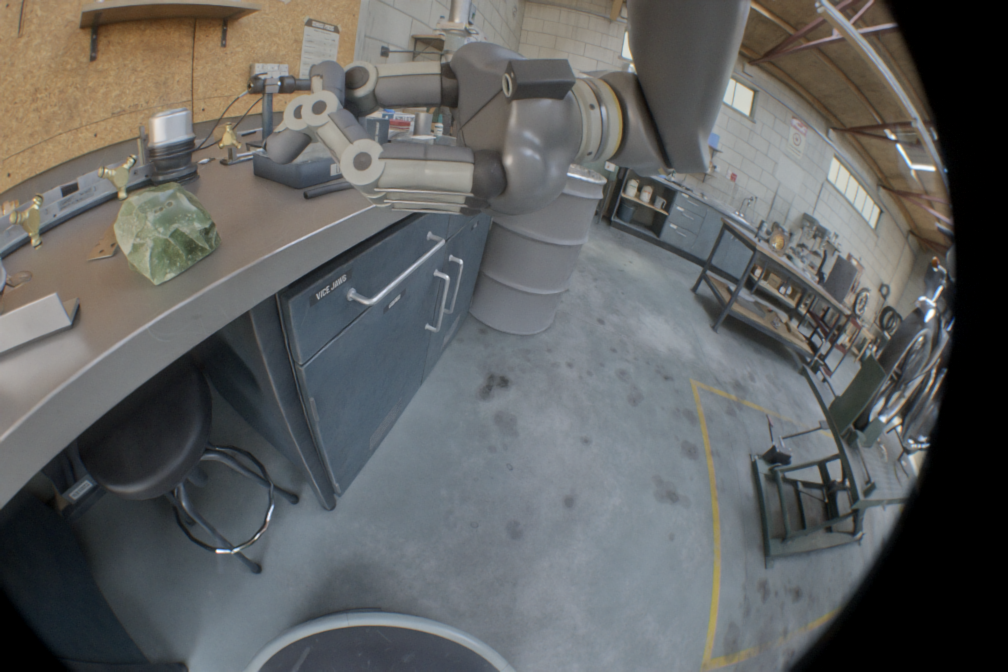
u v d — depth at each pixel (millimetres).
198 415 349
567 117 133
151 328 138
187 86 598
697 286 2349
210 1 429
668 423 1074
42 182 282
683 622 272
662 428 1052
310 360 389
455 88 162
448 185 141
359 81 159
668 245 3353
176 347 160
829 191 1605
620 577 519
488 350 1437
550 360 1419
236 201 313
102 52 300
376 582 548
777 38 1071
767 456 715
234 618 330
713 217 2800
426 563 617
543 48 3465
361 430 659
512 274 1410
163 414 318
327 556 588
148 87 484
